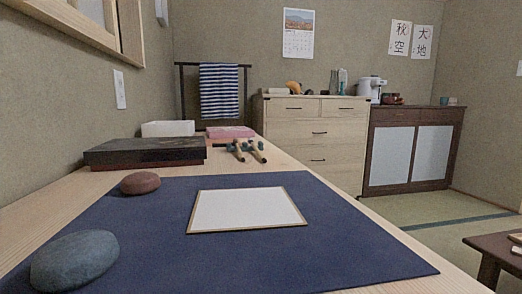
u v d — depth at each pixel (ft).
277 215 0.907
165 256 0.672
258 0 6.247
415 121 6.593
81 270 0.541
